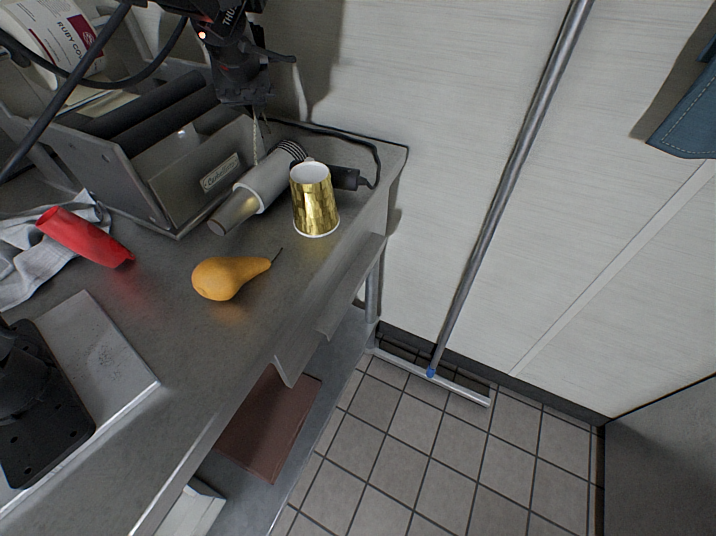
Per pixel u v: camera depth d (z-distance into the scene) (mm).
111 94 557
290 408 986
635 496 852
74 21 495
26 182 623
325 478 1060
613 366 893
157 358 392
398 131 688
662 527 742
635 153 525
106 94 549
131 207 512
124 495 306
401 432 1142
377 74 624
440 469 1070
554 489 1031
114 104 563
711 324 674
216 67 437
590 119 520
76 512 299
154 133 462
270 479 871
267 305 437
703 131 396
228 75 424
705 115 386
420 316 1161
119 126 482
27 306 443
